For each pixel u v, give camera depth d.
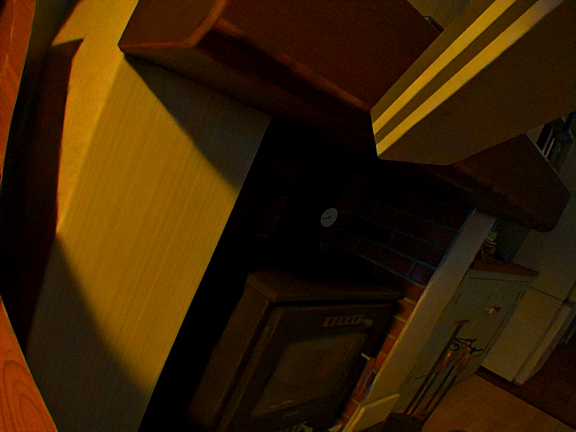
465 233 1.235
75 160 0.447
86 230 0.477
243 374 0.819
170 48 0.323
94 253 0.496
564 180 2.274
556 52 0.051
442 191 0.962
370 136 0.477
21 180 0.611
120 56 0.415
